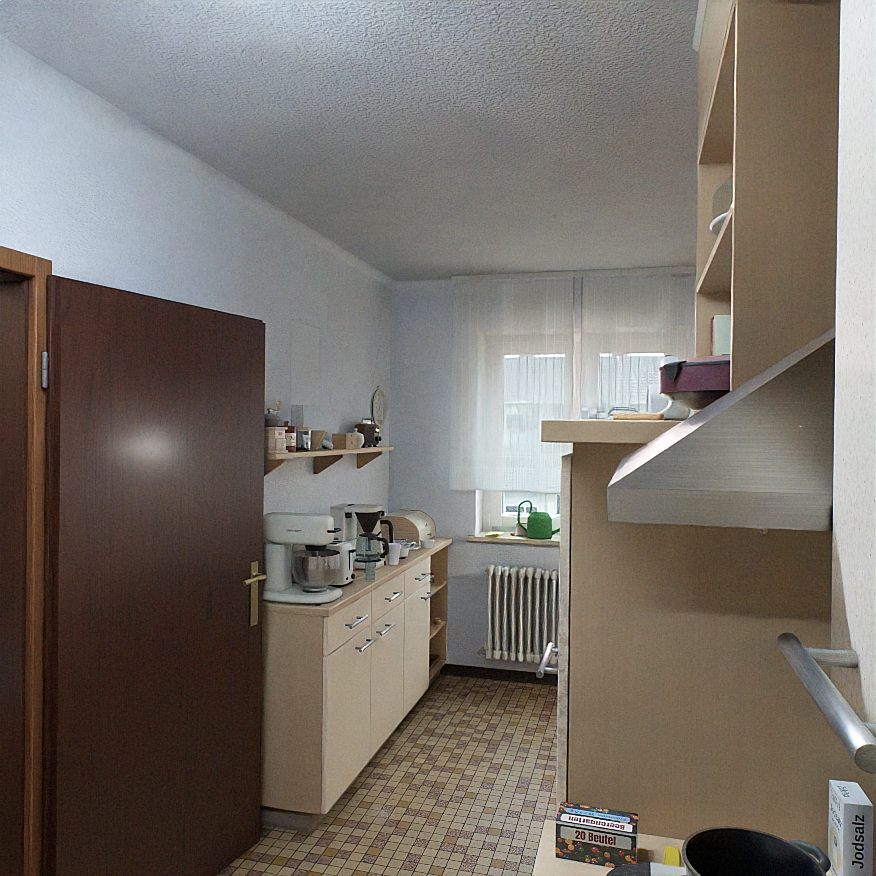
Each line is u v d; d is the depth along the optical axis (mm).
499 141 2465
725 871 1010
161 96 2158
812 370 617
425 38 1820
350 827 2955
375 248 3955
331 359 3970
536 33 1790
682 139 2429
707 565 1260
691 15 1705
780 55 1095
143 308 2278
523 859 2749
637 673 1291
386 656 3557
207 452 2541
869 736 336
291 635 2908
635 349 4696
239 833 2719
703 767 1263
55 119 2076
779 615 1231
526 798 3204
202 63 1959
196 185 2740
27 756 2010
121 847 2229
